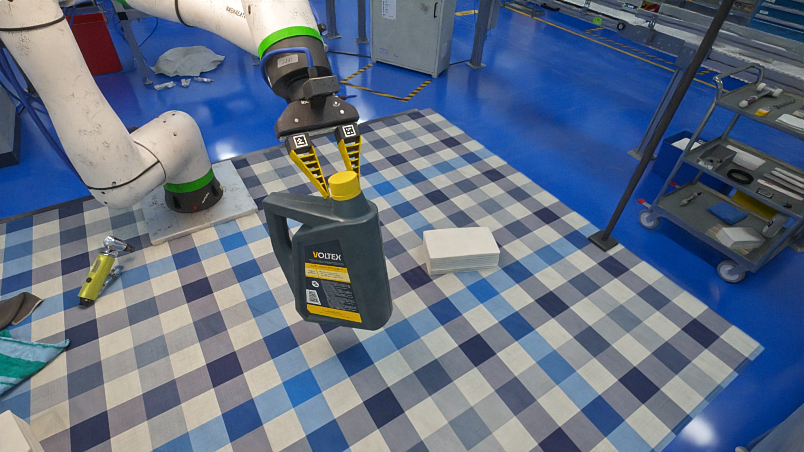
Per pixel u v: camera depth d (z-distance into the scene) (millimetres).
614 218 1086
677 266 2285
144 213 1140
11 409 759
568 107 3678
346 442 741
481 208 1242
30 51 709
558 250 1123
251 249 1080
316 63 624
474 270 1055
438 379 836
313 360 855
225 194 1215
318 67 627
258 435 743
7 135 2698
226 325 908
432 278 1032
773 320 2040
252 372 831
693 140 2086
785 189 2006
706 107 3793
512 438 758
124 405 773
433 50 3858
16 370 792
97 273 929
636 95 3924
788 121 1828
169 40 4480
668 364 882
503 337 915
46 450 712
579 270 1072
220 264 1037
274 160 1384
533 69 4295
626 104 3771
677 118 3606
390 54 4101
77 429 739
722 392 1750
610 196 2734
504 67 4303
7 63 742
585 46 4883
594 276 1059
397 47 4019
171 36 4571
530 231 1175
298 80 633
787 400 1736
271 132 3157
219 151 2938
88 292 916
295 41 616
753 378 1804
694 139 2082
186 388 801
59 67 742
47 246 1058
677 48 2593
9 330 878
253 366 840
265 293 977
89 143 826
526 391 825
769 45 2331
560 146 3179
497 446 746
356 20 5253
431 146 1489
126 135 886
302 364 848
